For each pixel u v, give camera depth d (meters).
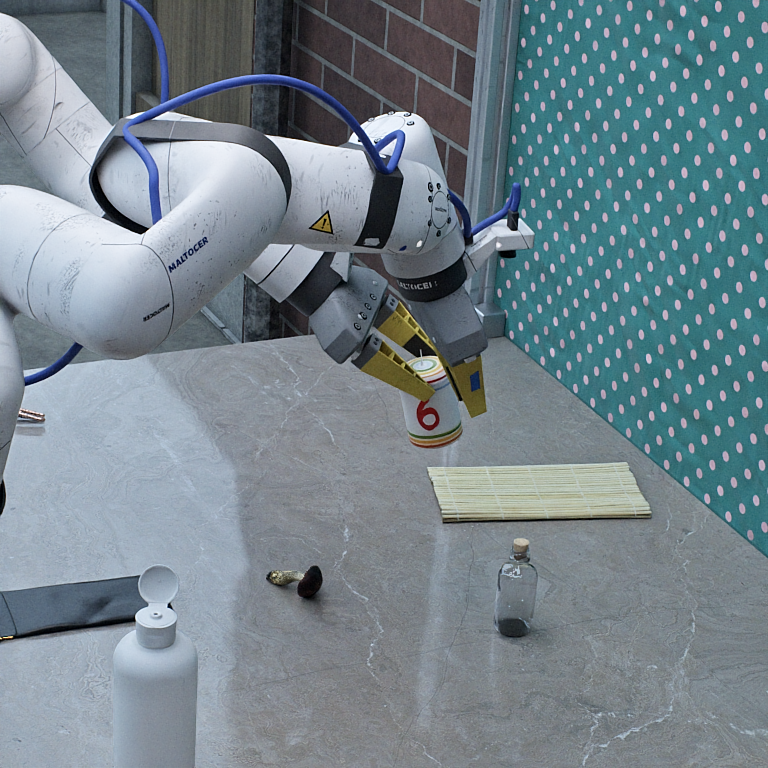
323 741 1.724
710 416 2.154
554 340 2.466
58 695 1.761
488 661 1.862
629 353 2.299
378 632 1.896
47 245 1.270
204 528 2.062
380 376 1.821
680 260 2.171
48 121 1.737
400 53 2.964
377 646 1.873
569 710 1.794
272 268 1.797
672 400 2.223
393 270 1.677
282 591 1.955
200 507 2.104
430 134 1.629
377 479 2.191
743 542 2.112
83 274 1.248
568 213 2.393
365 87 3.091
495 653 1.875
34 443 2.216
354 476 2.194
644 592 2.000
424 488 2.179
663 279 2.209
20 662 1.806
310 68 3.274
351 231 1.480
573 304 2.409
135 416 2.297
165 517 2.078
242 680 1.804
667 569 2.047
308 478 2.182
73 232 1.271
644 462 2.275
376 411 2.353
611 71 2.258
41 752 1.681
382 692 1.801
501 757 1.720
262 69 3.268
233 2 4.184
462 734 1.748
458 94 2.815
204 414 2.314
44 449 2.204
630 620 1.948
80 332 1.259
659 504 2.181
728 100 2.047
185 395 2.359
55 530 2.037
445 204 1.558
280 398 2.369
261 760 1.692
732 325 2.092
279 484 2.164
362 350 1.804
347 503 2.134
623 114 2.245
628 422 2.320
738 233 2.060
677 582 2.023
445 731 1.751
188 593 1.939
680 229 2.164
